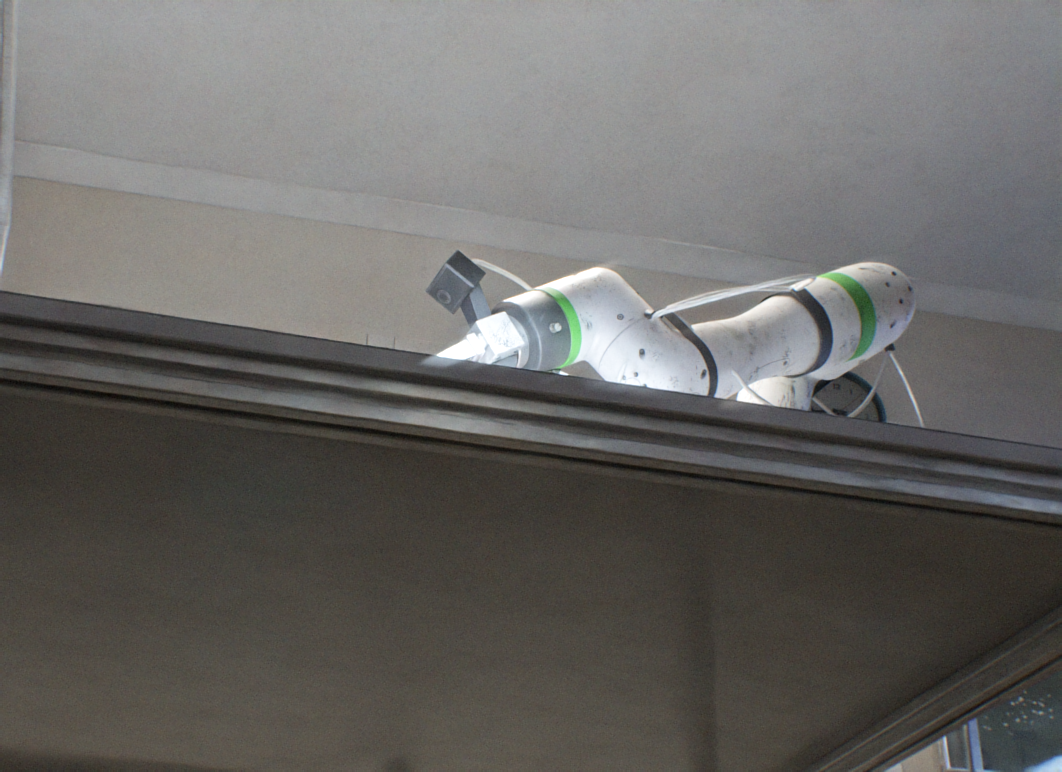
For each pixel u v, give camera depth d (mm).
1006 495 1413
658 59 3362
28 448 1426
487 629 1790
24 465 1456
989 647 1814
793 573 1641
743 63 3369
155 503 1521
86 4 3246
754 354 2118
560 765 2233
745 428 1374
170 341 1264
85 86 3465
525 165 3680
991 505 1404
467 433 1303
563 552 1604
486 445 1330
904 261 3992
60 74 3432
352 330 3672
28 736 2155
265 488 1489
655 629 1782
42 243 3590
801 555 1602
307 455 1430
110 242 3631
